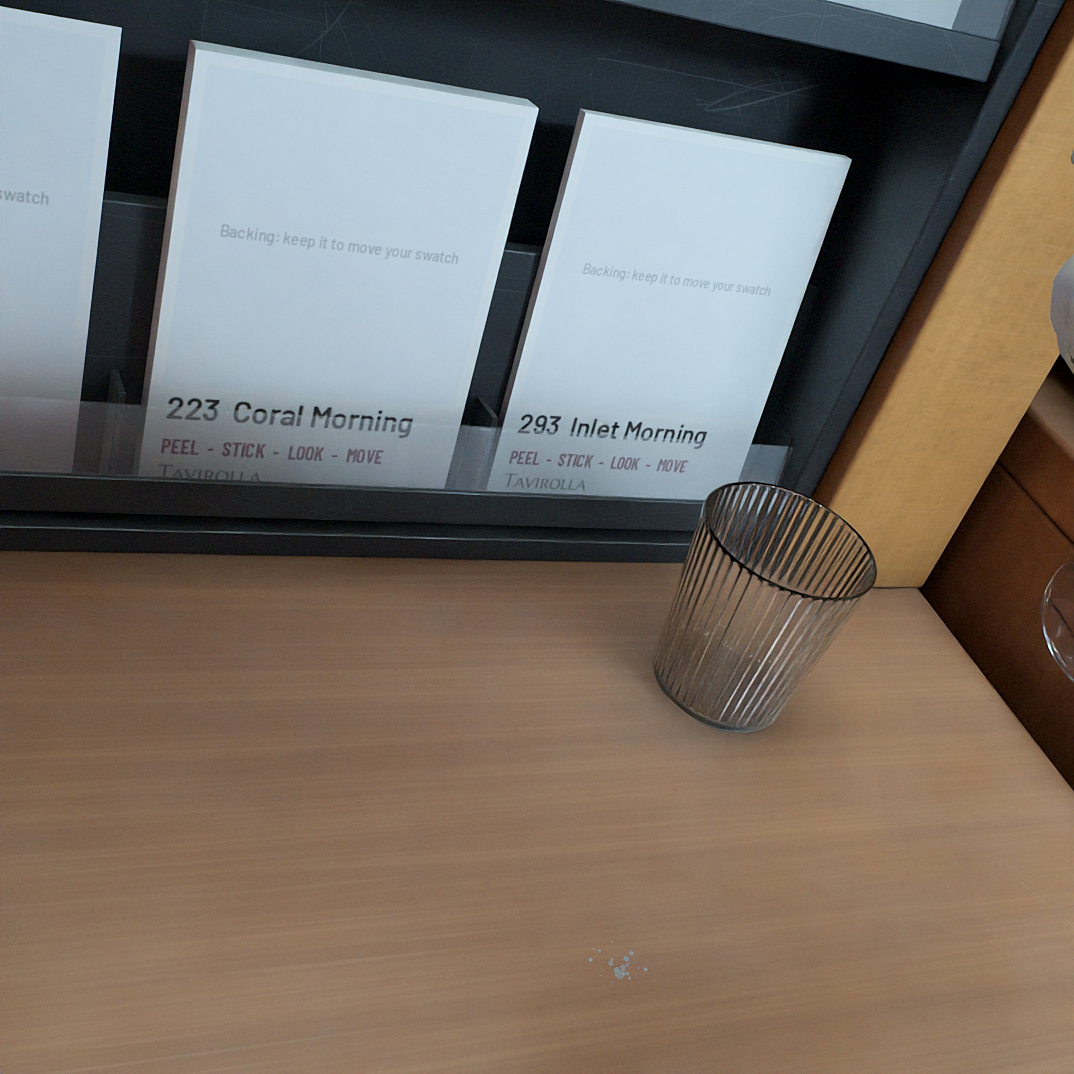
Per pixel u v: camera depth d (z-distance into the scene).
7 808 0.495
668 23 0.637
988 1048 0.546
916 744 0.681
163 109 0.587
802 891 0.581
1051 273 0.667
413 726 0.587
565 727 0.615
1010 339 0.687
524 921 0.525
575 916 0.535
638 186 0.635
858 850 0.610
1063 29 0.591
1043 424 0.744
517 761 0.589
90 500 0.595
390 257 0.601
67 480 0.586
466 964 0.503
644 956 0.530
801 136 0.700
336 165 0.572
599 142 0.617
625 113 0.659
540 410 0.679
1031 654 0.746
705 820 0.596
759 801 0.615
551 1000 0.502
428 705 0.599
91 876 0.484
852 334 0.686
